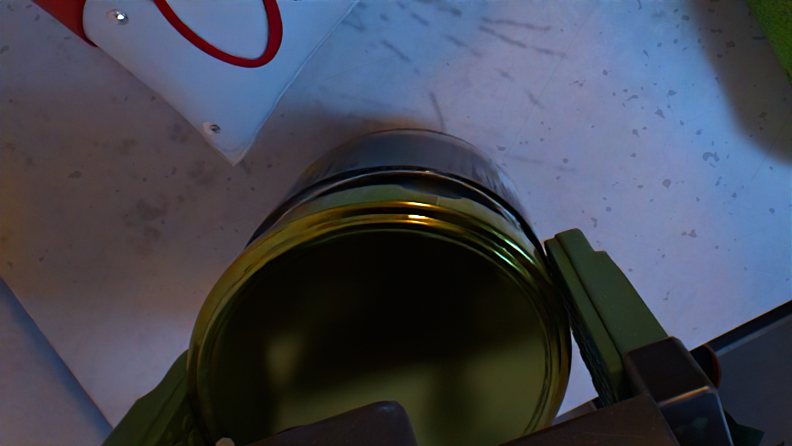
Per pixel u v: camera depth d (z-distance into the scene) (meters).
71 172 0.143
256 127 0.117
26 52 0.140
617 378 0.075
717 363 0.855
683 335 0.160
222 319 0.090
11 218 0.143
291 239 0.091
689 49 0.154
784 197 0.159
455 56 0.149
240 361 0.091
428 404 0.095
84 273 0.145
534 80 0.151
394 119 0.149
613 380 0.075
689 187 0.157
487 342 0.095
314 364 0.092
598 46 0.152
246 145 0.118
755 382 0.921
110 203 0.144
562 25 0.150
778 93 0.157
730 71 0.155
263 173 0.147
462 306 0.094
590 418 0.062
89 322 0.146
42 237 0.144
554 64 0.151
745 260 0.160
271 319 0.091
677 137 0.155
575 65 0.151
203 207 0.146
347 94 0.147
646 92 0.154
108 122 0.143
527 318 0.095
